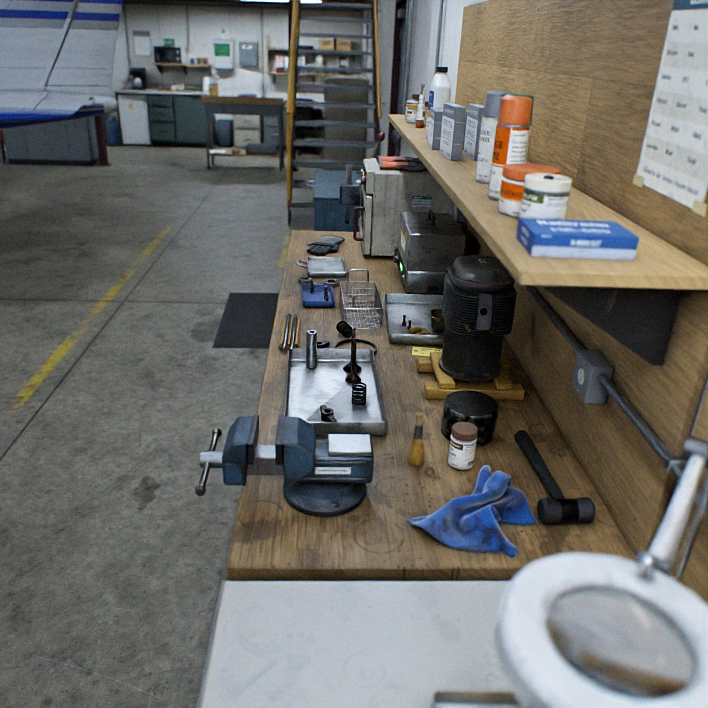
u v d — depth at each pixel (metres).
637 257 1.003
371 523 1.250
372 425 1.514
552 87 1.670
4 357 3.851
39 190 7.980
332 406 1.645
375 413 1.622
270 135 11.311
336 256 2.808
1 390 3.495
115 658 2.013
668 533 0.675
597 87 1.390
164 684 1.939
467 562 1.164
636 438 1.194
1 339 4.075
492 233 1.100
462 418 1.477
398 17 5.597
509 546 1.192
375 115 7.556
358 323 2.144
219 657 0.965
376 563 1.154
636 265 0.965
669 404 1.082
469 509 1.265
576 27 1.511
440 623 1.038
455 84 3.042
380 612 1.054
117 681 1.941
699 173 1.003
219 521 2.612
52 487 2.765
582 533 1.245
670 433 1.077
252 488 1.335
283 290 2.401
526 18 1.896
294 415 1.599
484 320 1.629
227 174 9.327
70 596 2.230
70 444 3.060
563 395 1.562
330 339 2.020
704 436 0.980
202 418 3.316
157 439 3.127
